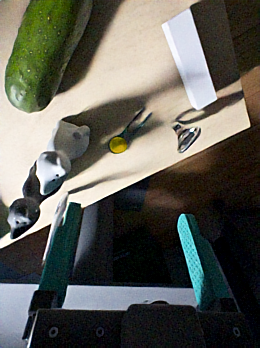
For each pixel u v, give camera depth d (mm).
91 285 433
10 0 194
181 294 479
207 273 142
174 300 493
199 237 164
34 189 244
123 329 87
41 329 89
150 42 221
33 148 278
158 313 84
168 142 288
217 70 241
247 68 636
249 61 625
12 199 323
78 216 157
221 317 109
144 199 1494
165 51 227
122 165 303
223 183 1465
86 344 89
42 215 345
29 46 176
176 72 239
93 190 325
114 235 1682
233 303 127
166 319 83
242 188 1504
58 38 178
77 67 229
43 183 183
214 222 1685
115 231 1657
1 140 269
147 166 307
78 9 173
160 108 261
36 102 207
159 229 1682
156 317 83
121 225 1624
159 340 77
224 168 1394
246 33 584
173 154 299
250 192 1532
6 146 274
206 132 284
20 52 180
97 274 660
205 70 217
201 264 146
